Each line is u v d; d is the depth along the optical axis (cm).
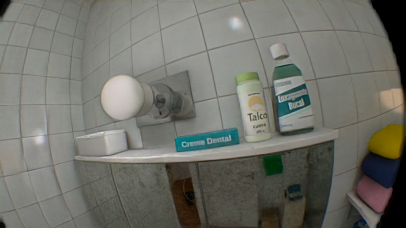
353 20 18.9
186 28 43.4
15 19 18.9
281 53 25.5
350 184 24.1
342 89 26.0
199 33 41.8
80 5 62.3
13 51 25.6
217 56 40.2
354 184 23.2
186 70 43.2
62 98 57.4
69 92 61.8
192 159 29.2
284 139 24.4
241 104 30.3
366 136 21.9
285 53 25.2
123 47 54.6
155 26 48.0
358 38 19.7
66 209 45.6
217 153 27.2
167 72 46.7
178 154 31.5
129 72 53.3
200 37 41.8
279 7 31.2
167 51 46.4
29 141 37.1
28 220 22.8
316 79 29.8
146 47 49.8
